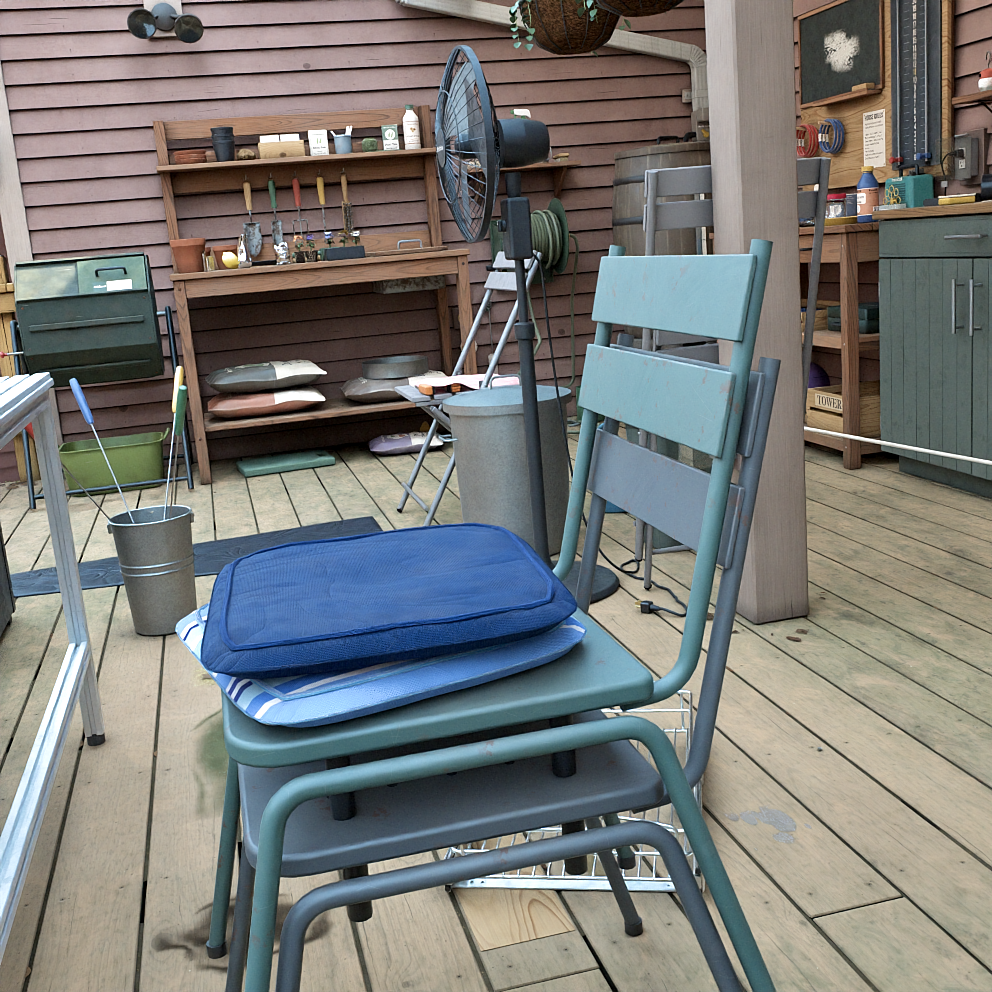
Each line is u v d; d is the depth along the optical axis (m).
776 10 2.404
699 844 0.993
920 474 3.960
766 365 0.976
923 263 3.670
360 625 0.961
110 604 3.279
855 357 4.083
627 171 5.290
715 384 0.988
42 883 1.804
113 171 5.172
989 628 2.529
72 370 4.719
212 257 4.933
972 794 1.833
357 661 0.940
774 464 2.601
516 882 1.688
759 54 2.412
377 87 5.379
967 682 2.258
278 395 5.035
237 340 5.444
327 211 5.440
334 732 0.932
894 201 4.194
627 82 5.671
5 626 3.046
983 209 3.340
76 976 1.559
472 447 3.309
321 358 5.553
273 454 5.533
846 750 2.017
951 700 2.184
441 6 5.299
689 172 2.572
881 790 1.869
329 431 5.636
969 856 1.661
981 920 1.512
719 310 0.994
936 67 4.049
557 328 5.815
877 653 2.443
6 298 5.160
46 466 2.190
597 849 0.984
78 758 2.265
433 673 0.965
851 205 4.628
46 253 5.179
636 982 1.448
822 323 4.440
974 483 3.682
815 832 1.761
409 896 1.682
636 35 5.541
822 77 4.761
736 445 0.982
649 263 1.158
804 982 1.422
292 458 5.170
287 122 5.261
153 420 5.416
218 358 5.442
